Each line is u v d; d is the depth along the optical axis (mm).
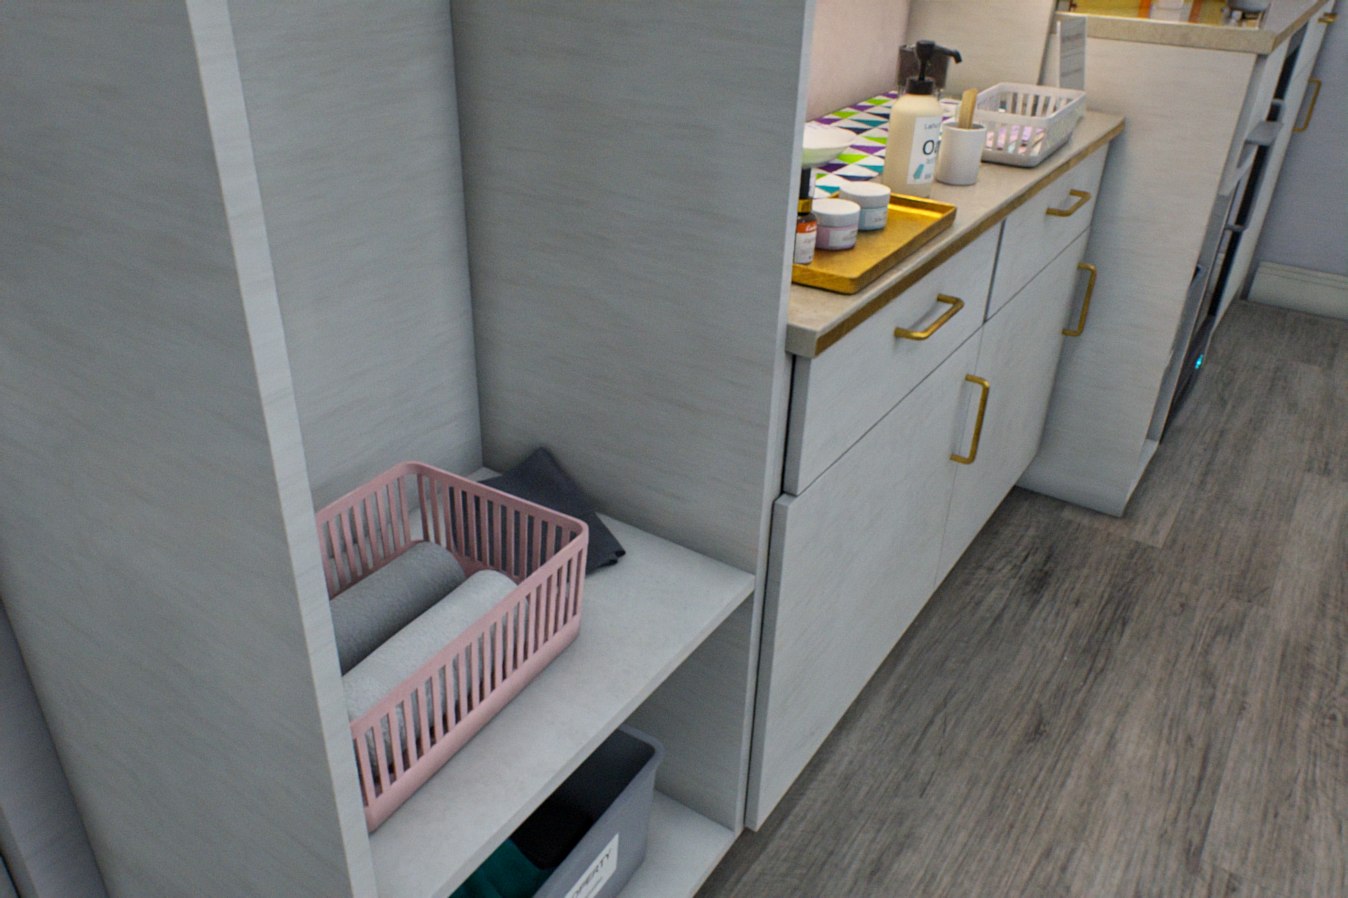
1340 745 1537
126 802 831
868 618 1398
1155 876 1329
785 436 1034
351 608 887
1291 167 2943
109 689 748
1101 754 1509
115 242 495
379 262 1009
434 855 757
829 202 1120
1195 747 1526
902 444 1290
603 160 961
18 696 840
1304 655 1712
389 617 900
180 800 759
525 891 1145
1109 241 1864
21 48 473
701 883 1204
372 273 1006
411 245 1038
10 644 822
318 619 552
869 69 1810
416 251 1046
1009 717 1570
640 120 921
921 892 1299
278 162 883
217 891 794
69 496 649
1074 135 1627
